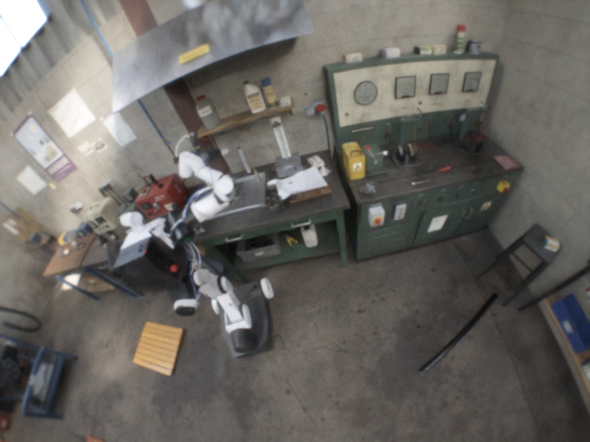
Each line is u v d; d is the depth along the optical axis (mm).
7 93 845
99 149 1460
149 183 1731
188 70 790
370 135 1562
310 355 1561
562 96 760
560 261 1021
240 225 1421
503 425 834
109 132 1374
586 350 647
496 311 1355
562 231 989
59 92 1012
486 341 1247
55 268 1725
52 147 1309
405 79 1210
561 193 959
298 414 1278
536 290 1266
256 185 1668
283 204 1447
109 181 1694
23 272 2297
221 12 750
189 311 1002
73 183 1651
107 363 1756
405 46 1161
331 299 1837
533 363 999
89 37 831
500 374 1059
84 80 1022
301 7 719
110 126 1339
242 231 1419
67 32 764
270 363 1577
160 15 876
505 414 874
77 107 1144
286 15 729
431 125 1504
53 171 1487
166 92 1258
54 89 981
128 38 923
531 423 755
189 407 1405
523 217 1364
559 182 960
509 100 1204
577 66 587
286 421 1257
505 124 1331
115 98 836
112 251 854
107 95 1157
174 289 1003
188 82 1239
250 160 1809
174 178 1672
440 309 1527
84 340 1999
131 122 1362
